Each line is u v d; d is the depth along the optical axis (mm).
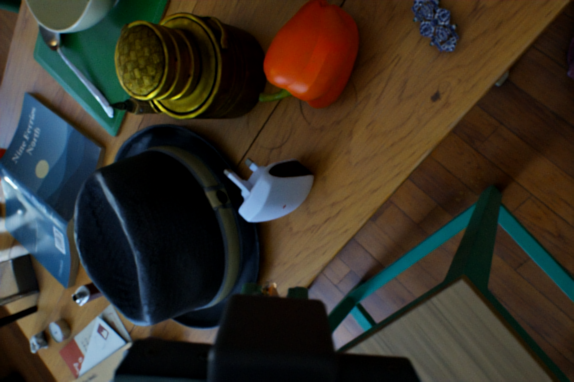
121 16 516
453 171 1043
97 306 672
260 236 477
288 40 332
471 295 421
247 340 101
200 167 483
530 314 1014
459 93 343
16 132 669
